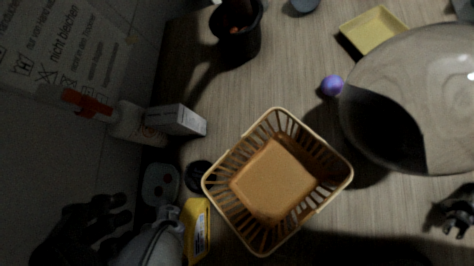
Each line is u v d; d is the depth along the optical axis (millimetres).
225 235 310
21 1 214
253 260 285
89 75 306
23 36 218
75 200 280
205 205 314
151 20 456
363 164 261
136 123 299
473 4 714
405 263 198
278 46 356
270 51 360
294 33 350
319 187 276
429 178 227
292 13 362
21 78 218
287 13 366
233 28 294
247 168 320
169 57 462
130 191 387
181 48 454
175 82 433
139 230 377
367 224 242
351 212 253
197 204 304
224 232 312
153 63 465
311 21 342
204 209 309
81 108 225
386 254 226
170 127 310
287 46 349
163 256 75
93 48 312
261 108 339
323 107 300
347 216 253
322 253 254
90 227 139
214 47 415
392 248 225
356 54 298
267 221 288
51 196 249
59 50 260
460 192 211
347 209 255
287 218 282
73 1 276
